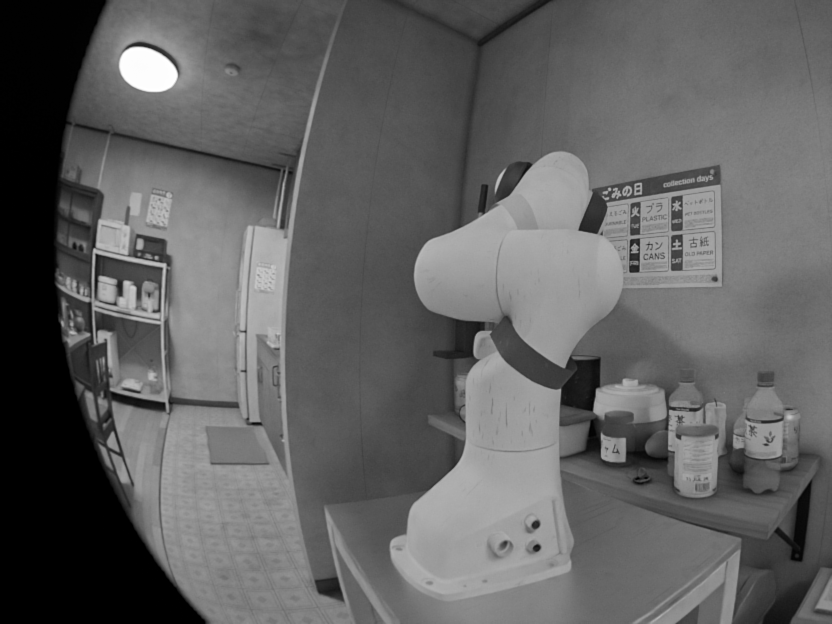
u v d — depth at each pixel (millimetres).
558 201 570
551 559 393
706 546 434
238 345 2773
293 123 2599
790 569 756
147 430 1556
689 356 1019
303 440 1131
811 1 924
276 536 1247
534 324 433
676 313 1060
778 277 910
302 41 1700
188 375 2562
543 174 608
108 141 1821
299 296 1208
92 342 1453
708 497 628
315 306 1250
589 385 999
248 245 2803
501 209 532
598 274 442
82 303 1353
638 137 1216
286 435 1111
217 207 3004
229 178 3112
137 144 2233
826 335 823
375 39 1481
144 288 2126
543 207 561
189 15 1206
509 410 422
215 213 2985
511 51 1724
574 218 589
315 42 1731
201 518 1047
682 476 646
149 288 2172
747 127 1005
